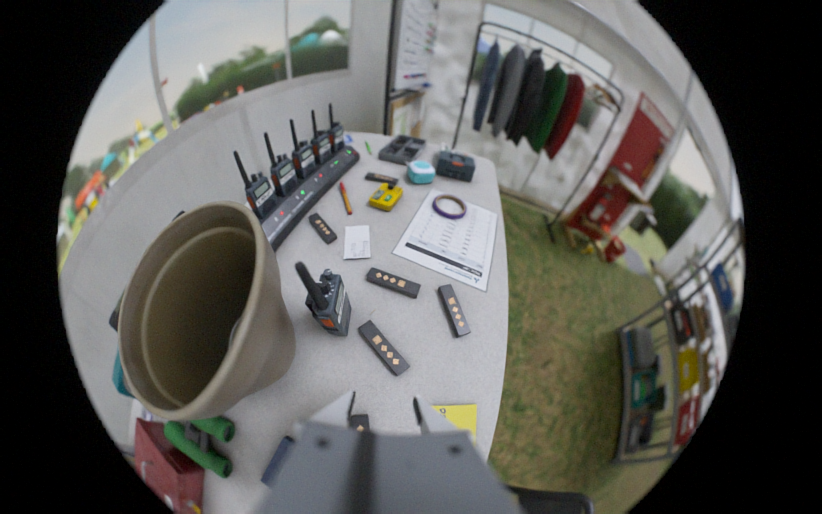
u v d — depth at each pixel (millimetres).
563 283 1305
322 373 262
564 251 1516
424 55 890
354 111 1066
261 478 117
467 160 599
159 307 131
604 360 878
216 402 73
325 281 216
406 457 57
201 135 304
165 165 228
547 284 1288
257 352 114
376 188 554
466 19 772
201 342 190
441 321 336
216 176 412
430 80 1287
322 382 254
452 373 280
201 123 285
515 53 683
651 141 609
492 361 293
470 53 1005
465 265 414
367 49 835
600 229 1397
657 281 1415
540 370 886
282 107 552
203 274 210
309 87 625
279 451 159
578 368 874
